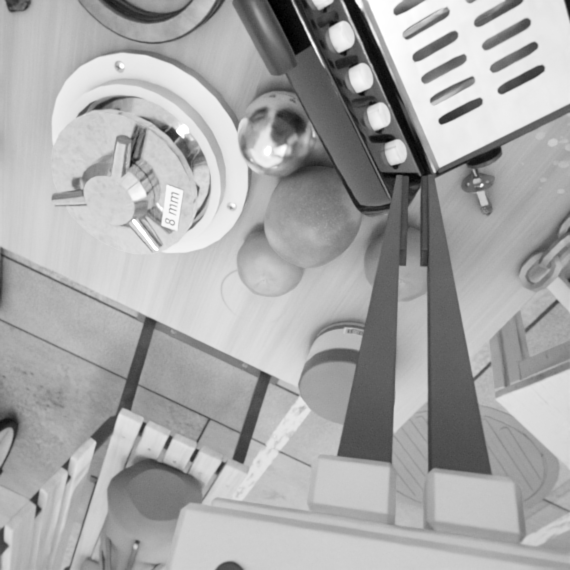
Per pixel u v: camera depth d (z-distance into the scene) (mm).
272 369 599
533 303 1386
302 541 89
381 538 88
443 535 98
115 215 419
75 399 2279
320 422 1916
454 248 446
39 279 1872
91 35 422
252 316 558
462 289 468
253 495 2347
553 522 1890
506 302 464
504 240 430
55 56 442
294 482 2196
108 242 467
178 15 370
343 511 104
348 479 107
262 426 2026
